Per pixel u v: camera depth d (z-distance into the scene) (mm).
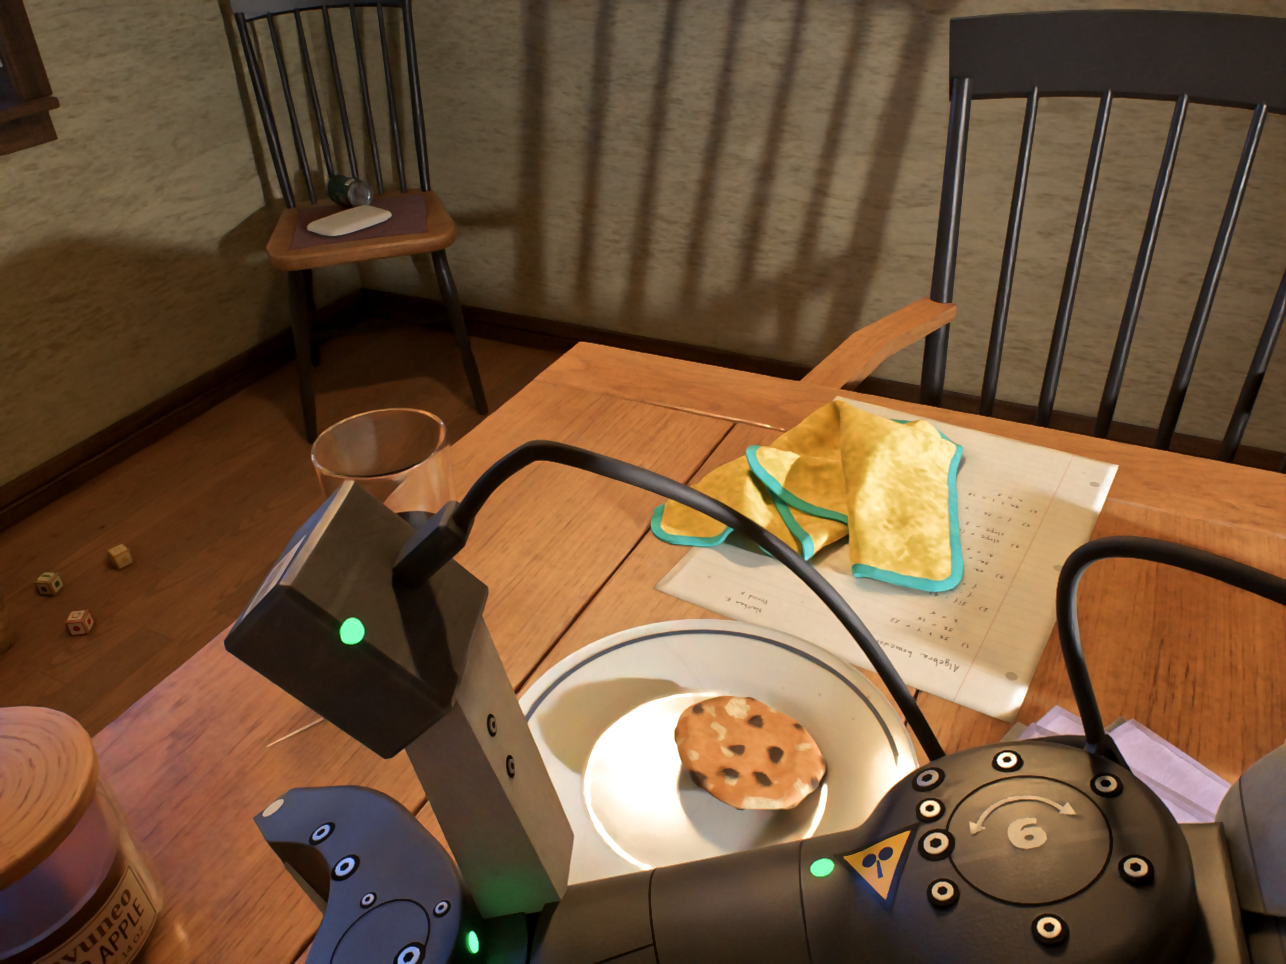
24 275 1934
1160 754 453
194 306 2329
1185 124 1690
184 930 402
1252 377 975
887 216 2027
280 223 2211
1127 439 2022
